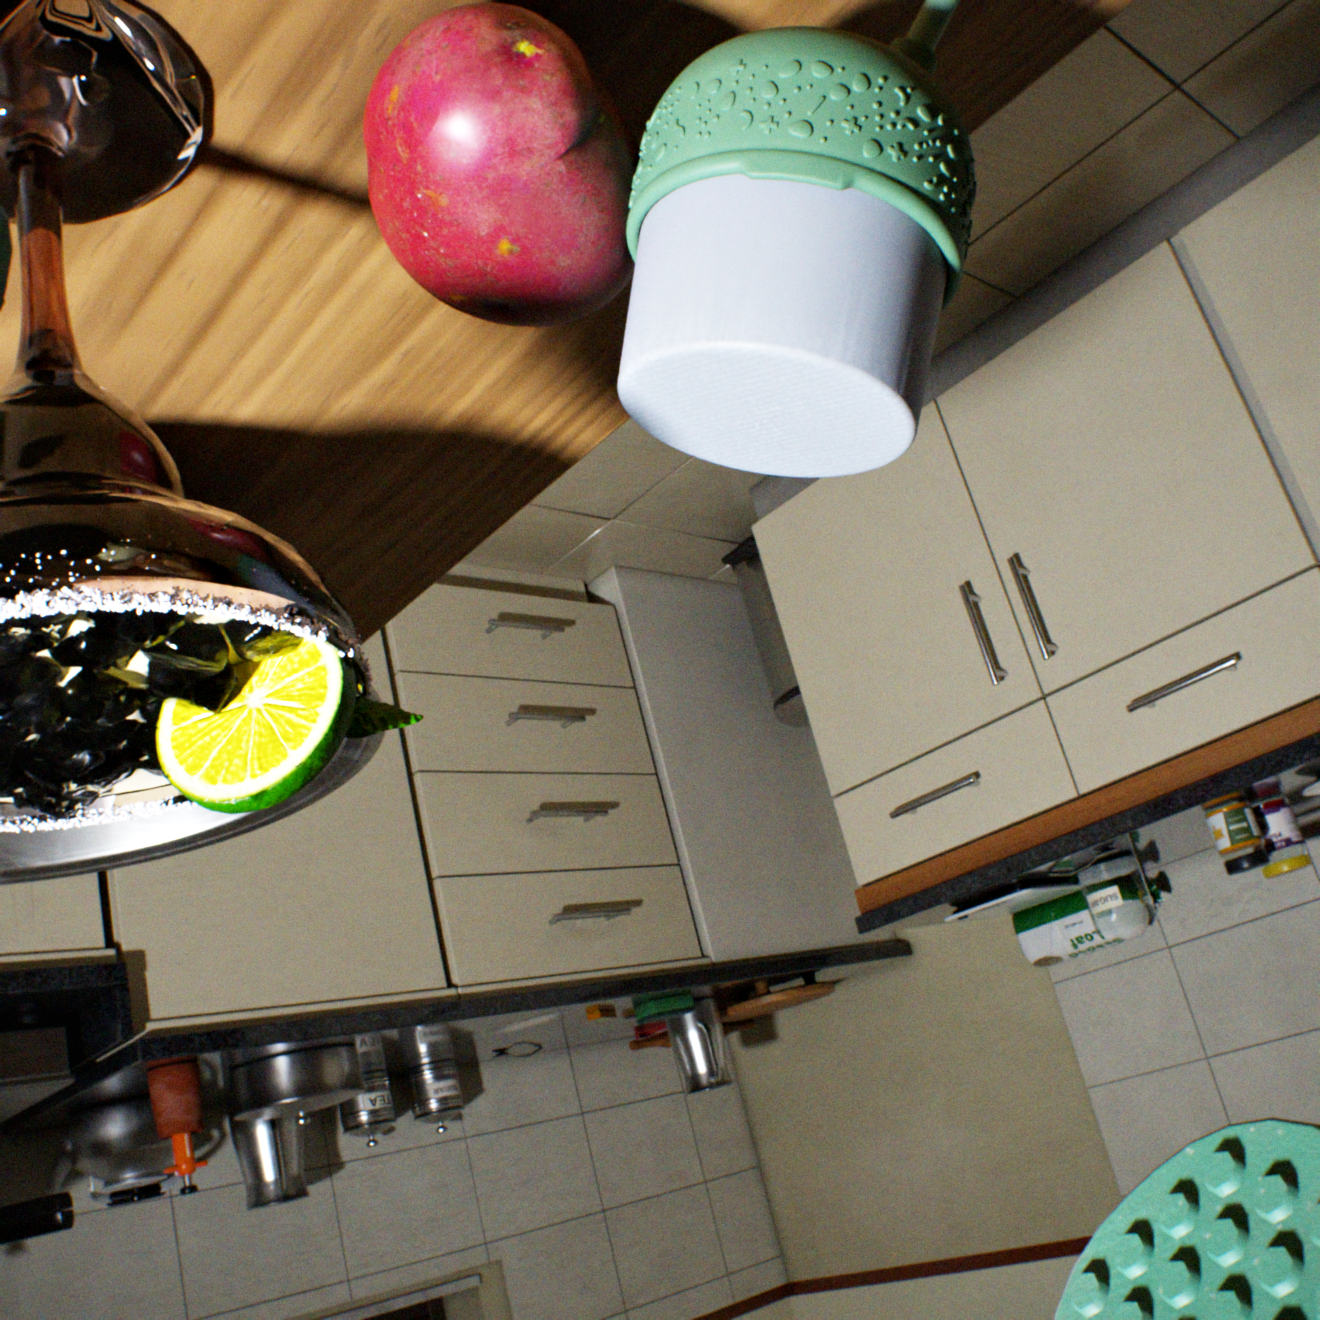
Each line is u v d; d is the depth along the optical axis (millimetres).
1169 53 1632
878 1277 2744
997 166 1771
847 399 286
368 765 2098
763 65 282
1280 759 1683
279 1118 2137
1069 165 1804
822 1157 2878
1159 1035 2325
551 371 482
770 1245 2931
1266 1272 75
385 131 304
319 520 542
